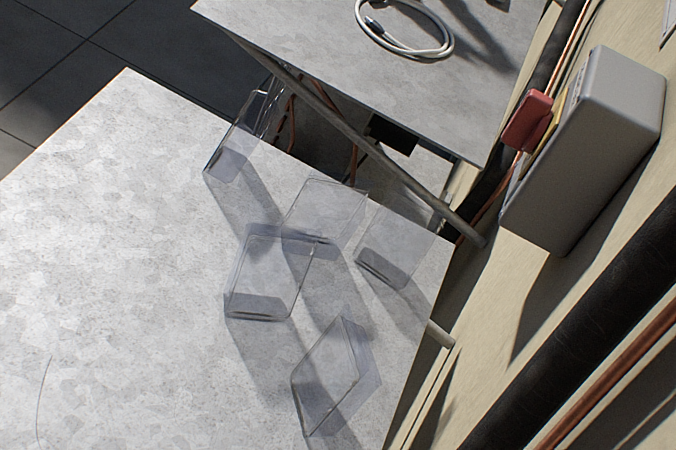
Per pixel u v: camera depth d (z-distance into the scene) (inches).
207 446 31.18
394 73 51.19
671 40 34.35
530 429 22.85
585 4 55.81
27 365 30.87
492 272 45.40
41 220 35.19
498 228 50.60
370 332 37.34
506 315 37.27
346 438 33.43
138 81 42.76
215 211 38.83
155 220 37.26
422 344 56.36
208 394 32.57
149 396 31.68
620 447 19.85
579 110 29.04
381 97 49.13
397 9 56.15
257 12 50.32
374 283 39.34
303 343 35.68
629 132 28.92
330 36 51.38
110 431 30.30
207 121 42.61
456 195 84.02
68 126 39.12
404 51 52.64
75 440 29.68
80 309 33.08
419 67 52.57
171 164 39.80
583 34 57.64
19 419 29.51
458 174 93.47
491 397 32.84
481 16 59.44
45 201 35.89
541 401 22.09
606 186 30.25
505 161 51.59
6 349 31.00
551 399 22.00
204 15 48.29
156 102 42.21
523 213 31.84
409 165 85.44
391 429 51.39
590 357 20.91
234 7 49.83
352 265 39.61
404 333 37.99
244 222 39.01
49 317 32.41
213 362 33.57
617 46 44.25
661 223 18.65
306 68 48.42
